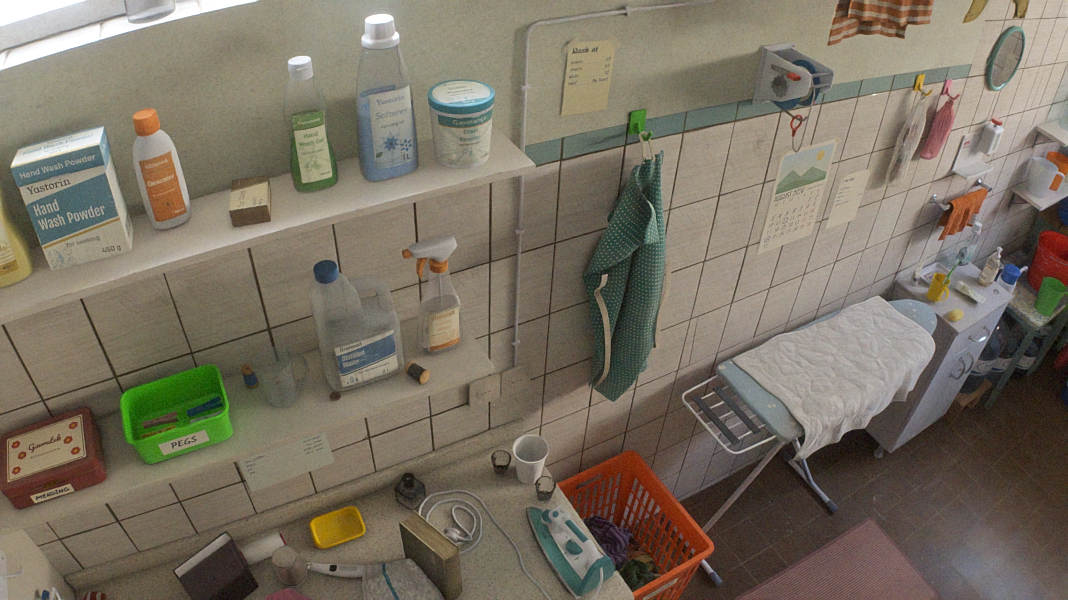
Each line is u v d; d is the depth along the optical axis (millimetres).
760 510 2738
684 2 1327
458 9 1132
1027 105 2371
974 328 2468
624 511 2368
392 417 1651
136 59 923
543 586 1574
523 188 1431
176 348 1252
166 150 964
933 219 2456
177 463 1176
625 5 1278
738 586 2477
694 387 2091
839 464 2908
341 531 1661
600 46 1307
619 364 1791
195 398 1286
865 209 2143
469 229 1428
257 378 1338
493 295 1571
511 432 1880
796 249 2069
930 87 1936
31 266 939
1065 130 2518
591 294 1673
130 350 1202
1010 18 1953
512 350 1712
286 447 1540
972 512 2678
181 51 952
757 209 1853
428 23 1123
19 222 960
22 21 872
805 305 2306
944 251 2689
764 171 1771
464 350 1422
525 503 1750
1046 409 3122
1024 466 2850
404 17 1096
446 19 1133
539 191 1456
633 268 1620
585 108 1380
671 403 2241
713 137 1605
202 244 1006
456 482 1792
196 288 1201
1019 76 2204
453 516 1707
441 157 1174
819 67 1485
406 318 1489
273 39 1014
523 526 1699
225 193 1113
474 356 1410
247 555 1547
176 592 1495
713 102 1538
